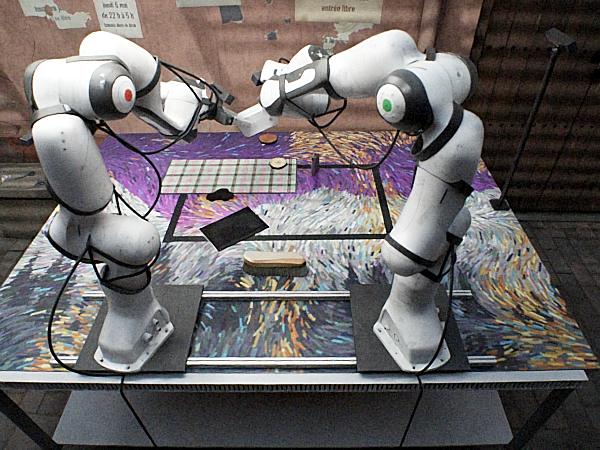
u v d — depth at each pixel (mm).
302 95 952
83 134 768
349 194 1663
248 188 1691
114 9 2017
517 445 1453
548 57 2189
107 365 1063
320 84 890
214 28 2068
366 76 821
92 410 1627
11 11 2030
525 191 2778
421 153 772
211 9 2009
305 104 1043
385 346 1111
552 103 2358
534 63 2213
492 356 1094
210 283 1318
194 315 1193
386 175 1762
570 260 2547
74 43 2132
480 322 1200
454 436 1546
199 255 1412
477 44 2115
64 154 752
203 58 2170
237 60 2172
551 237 2705
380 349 1107
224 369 1094
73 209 822
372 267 1366
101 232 893
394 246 868
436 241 857
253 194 1667
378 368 1065
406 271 874
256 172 1777
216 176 1756
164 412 1622
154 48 2141
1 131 2491
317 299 1262
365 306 1214
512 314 1219
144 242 899
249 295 1255
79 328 1191
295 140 1985
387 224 1525
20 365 1101
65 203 817
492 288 1295
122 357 1051
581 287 2381
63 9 2022
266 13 2015
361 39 2083
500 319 1207
